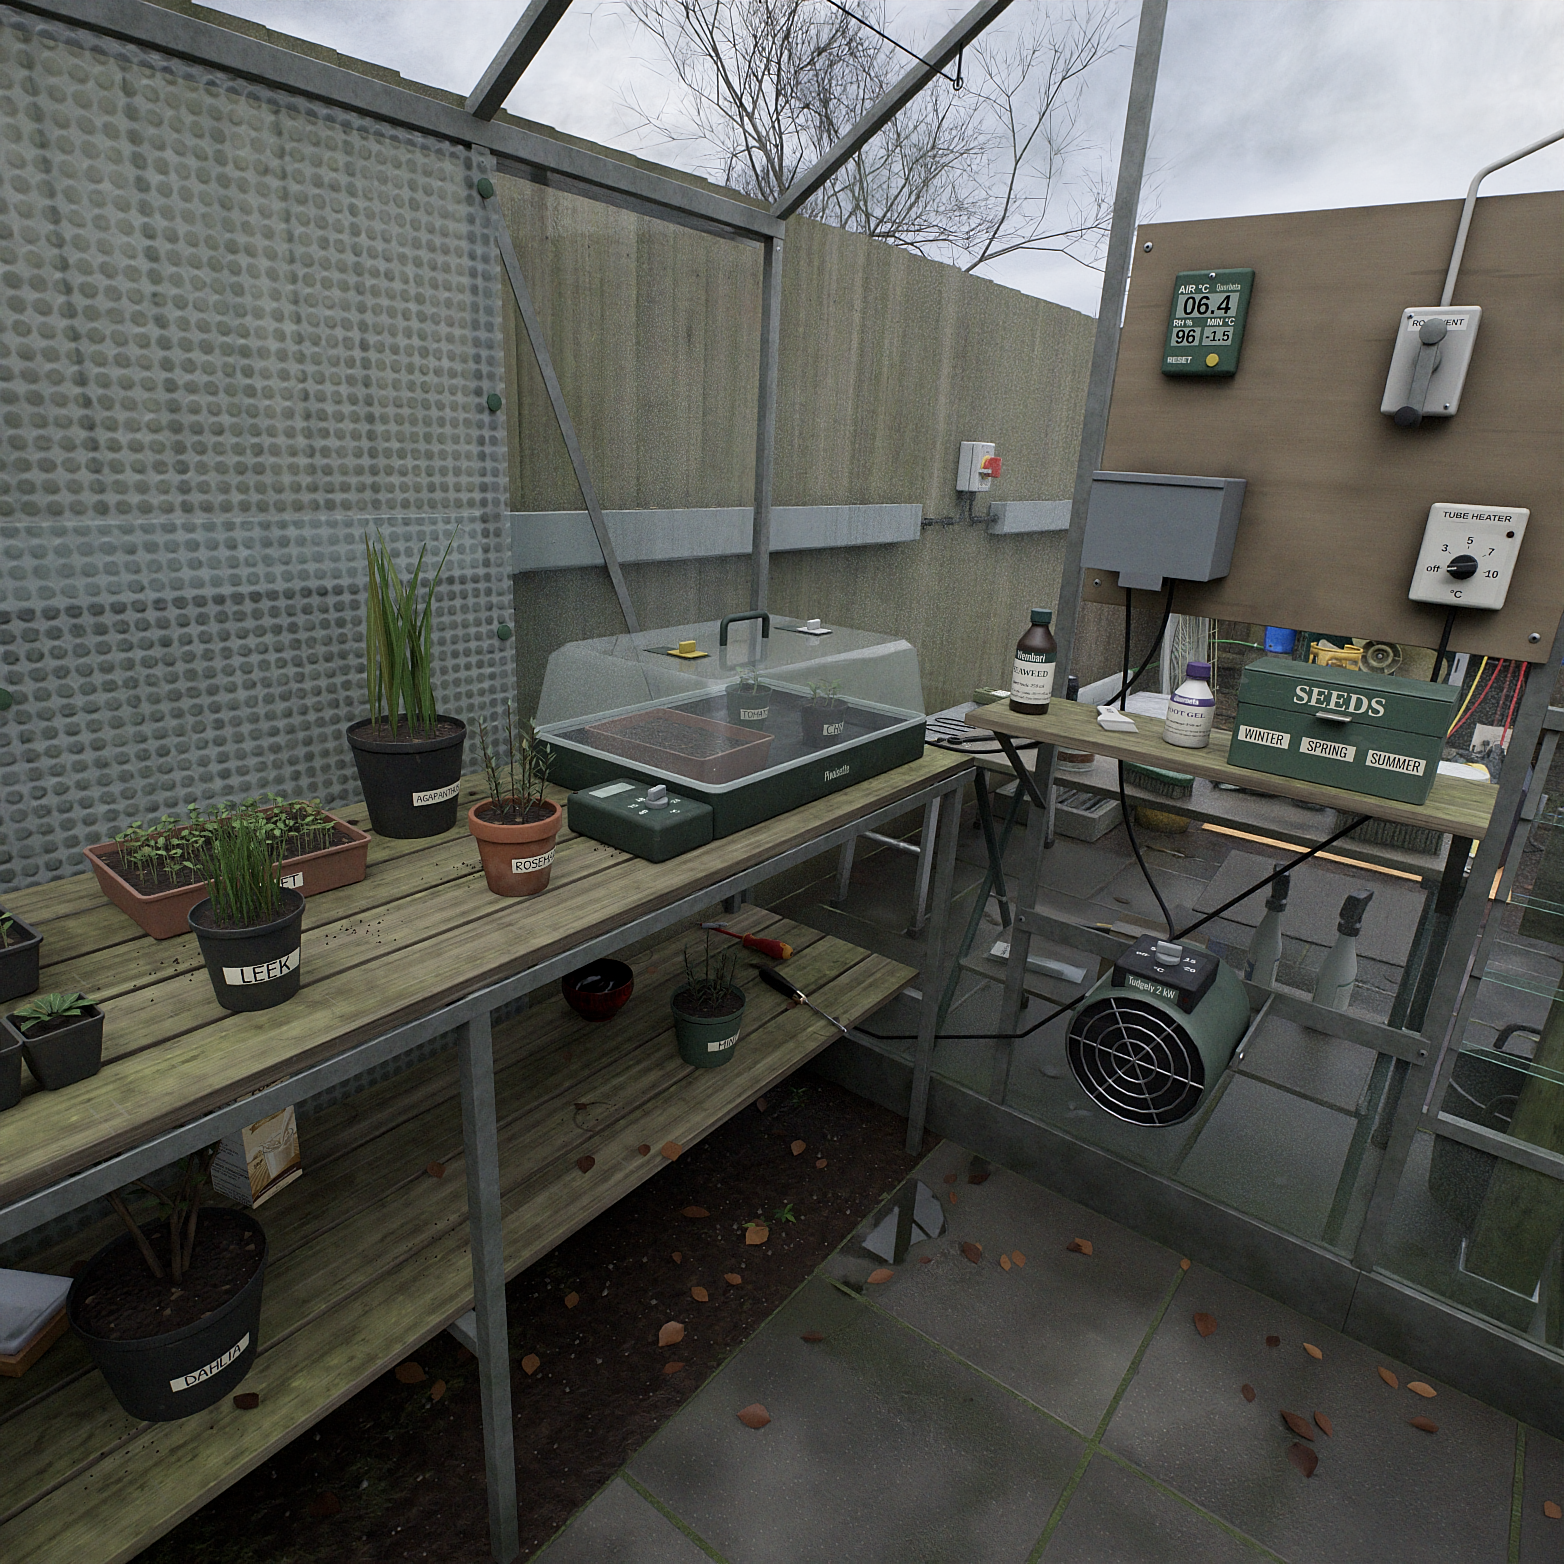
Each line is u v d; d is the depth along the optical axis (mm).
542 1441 1344
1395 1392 1482
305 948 968
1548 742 1256
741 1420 1386
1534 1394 1432
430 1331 1087
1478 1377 1473
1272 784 1220
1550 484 1179
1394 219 1210
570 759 1413
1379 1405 1460
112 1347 903
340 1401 1010
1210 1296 1636
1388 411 1230
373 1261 1165
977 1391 1448
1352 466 1295
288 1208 1236
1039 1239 1737
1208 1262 1697
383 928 1014
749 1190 1815
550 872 1164
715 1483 1300
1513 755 1274
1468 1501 1330
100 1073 770
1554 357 1150
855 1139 1960
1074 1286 1642
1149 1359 1514
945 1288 1624
